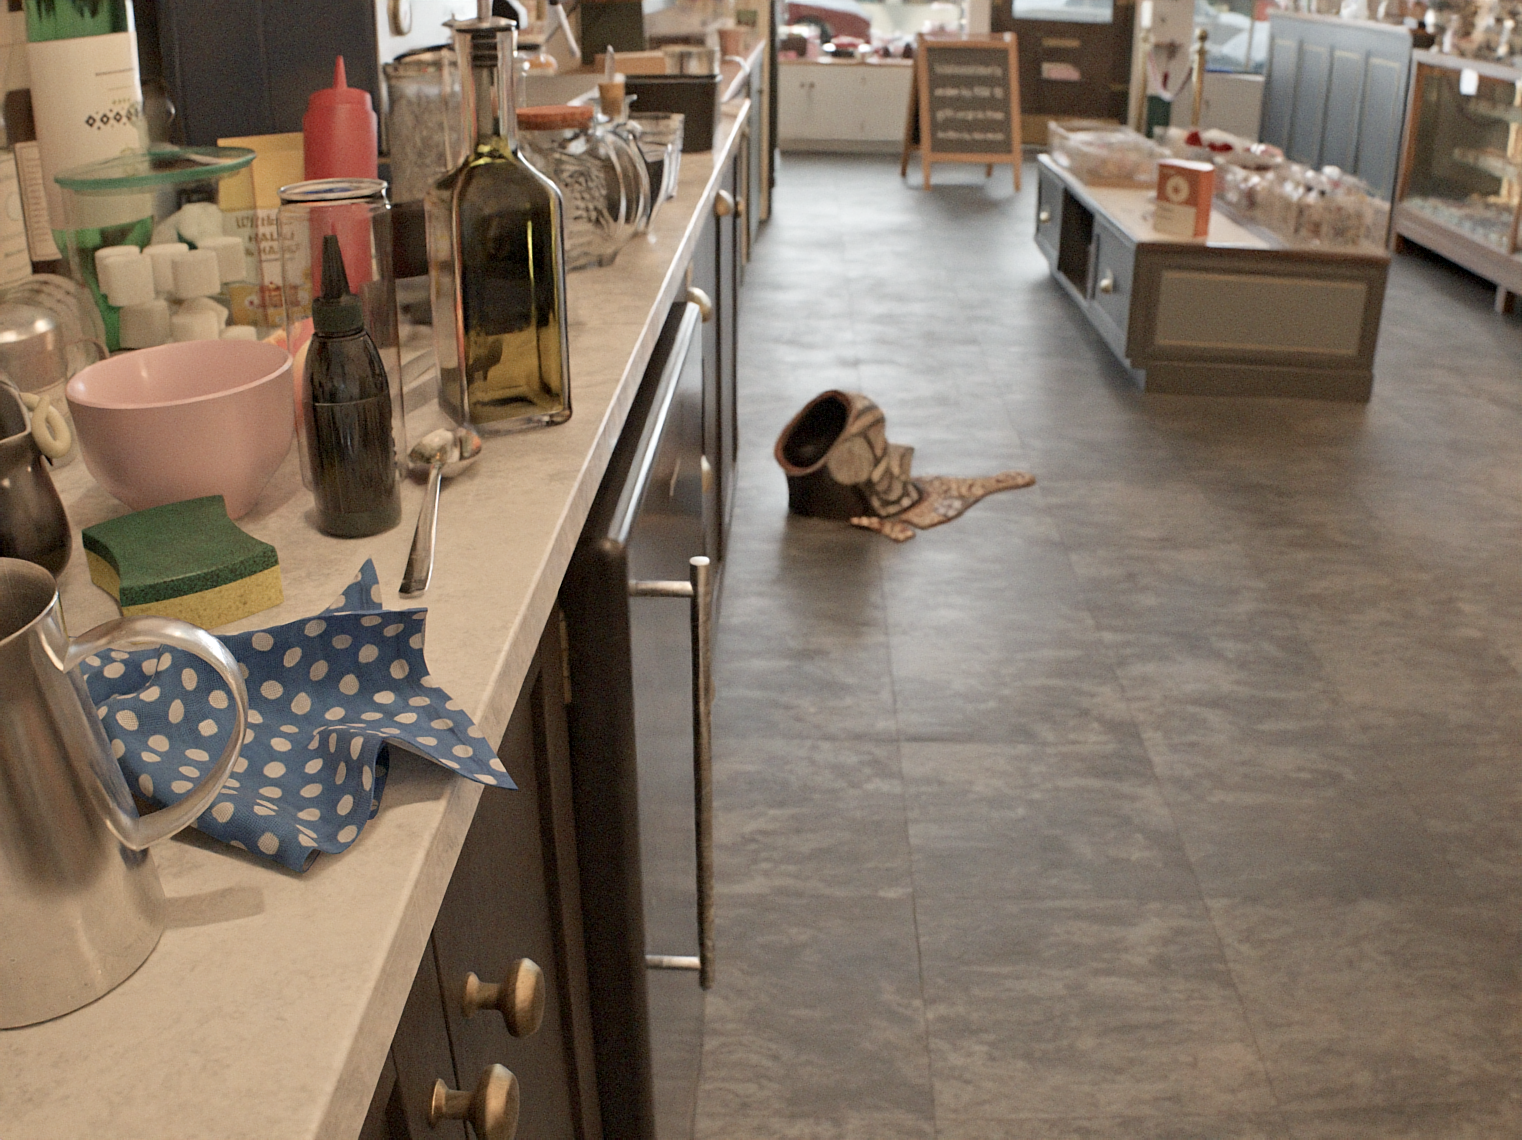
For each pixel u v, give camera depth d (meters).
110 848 0.349
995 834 1.966
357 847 0.419
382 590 0.588
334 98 0.941
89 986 0.345
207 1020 0.346
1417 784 2.068
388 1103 0.459
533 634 0.593
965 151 7.240
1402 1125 1.428
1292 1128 1.436
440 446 0.736
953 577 2.763
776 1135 1.449
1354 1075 1.505
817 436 3.169
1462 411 3.887
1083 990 1.660
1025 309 4.832
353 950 0.375
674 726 1.099
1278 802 2.031
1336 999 1.627
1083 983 1.672
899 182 7.519
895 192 7.187
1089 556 2.865
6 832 0.319
